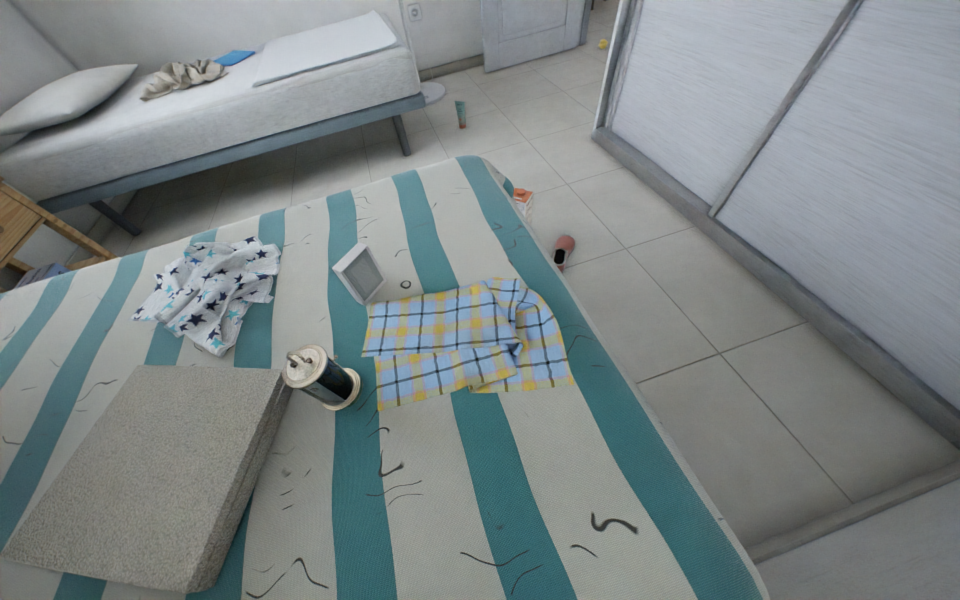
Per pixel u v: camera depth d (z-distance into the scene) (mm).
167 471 352
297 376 336
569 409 369
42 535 330
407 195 675
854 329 802
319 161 1873
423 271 535
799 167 809
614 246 1156
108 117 1356
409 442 373
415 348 445
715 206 1063
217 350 477
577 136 1640
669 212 1221
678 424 781
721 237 1073
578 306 470
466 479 341
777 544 592
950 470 622
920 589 354
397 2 2034
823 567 475
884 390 761
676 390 829
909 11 569
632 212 1249
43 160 1271
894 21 589
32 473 415
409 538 317
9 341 578
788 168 834
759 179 912
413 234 596
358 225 637
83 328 570
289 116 1406
